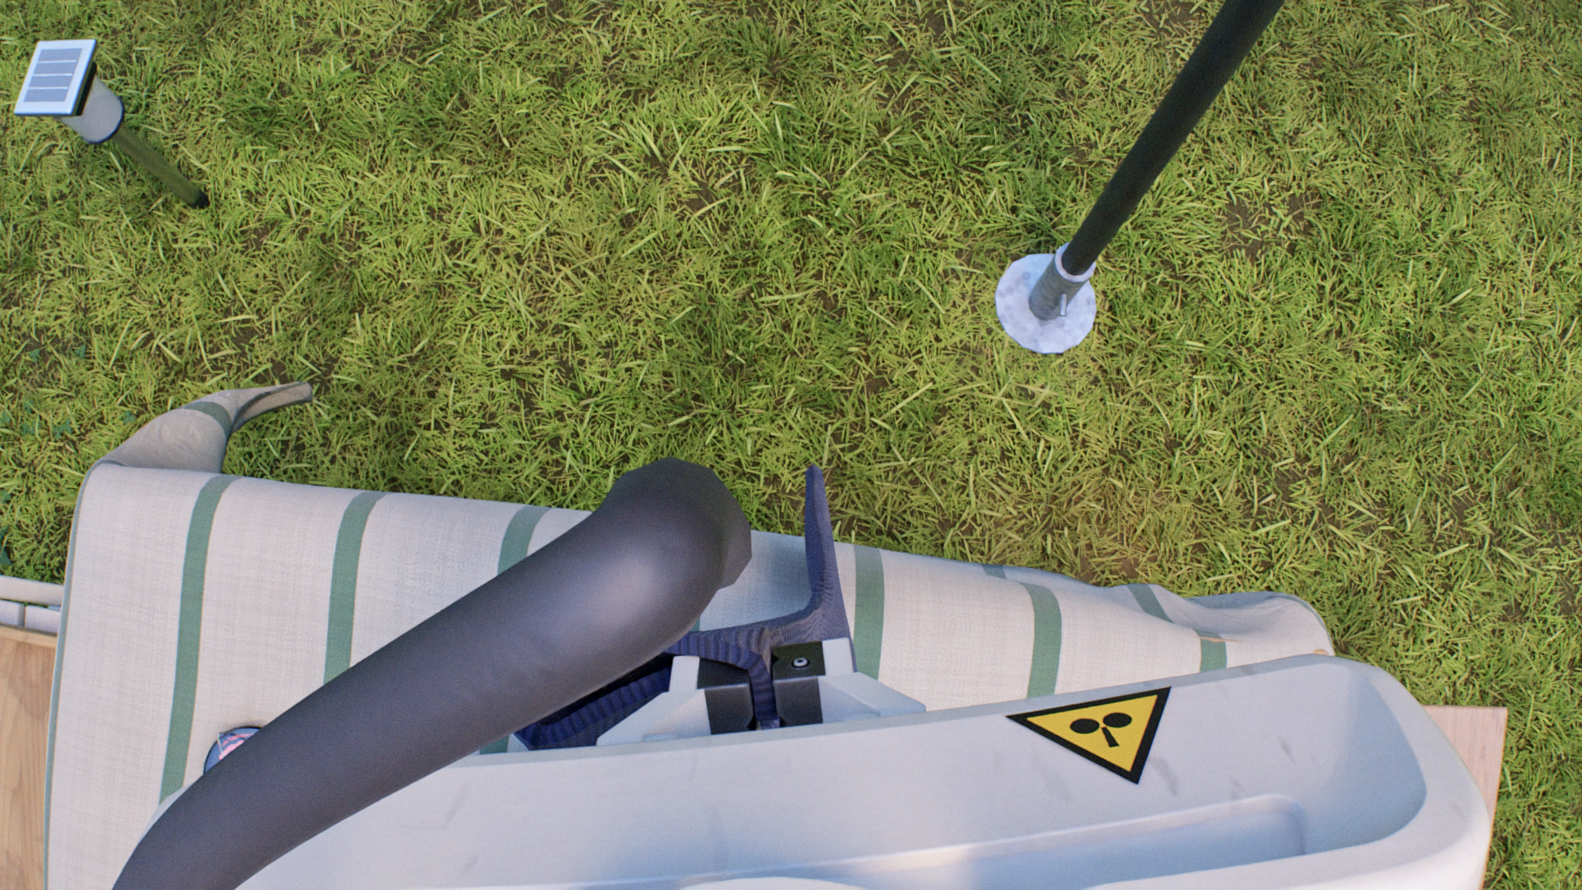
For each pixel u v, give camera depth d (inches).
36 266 57.92
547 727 9.59
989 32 58.89
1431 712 35.75
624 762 7.31
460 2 59.23
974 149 57.85
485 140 58.47
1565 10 59.55
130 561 25.01
